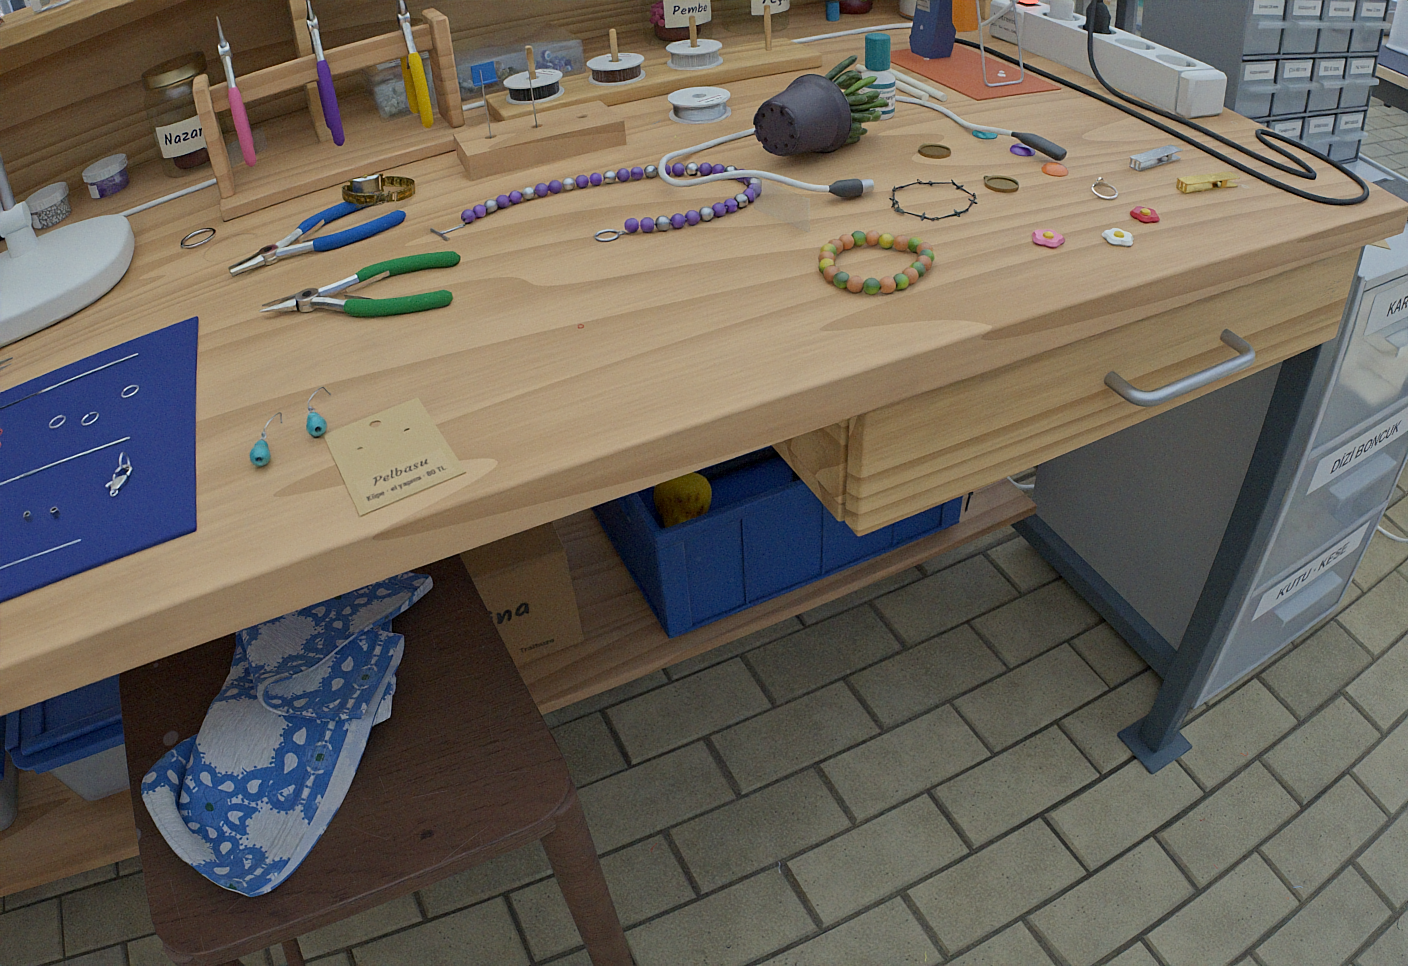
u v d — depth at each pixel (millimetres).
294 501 413
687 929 1002
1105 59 799
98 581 379
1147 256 544
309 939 991
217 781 601
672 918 1013
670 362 476
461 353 496
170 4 752
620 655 1100
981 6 986
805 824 1095
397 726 670
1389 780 1031
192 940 533
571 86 794
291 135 820
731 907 1020
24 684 351
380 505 406
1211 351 617
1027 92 779
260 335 530
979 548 1421
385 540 400
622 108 778
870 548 1172
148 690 698
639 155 690
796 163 663
